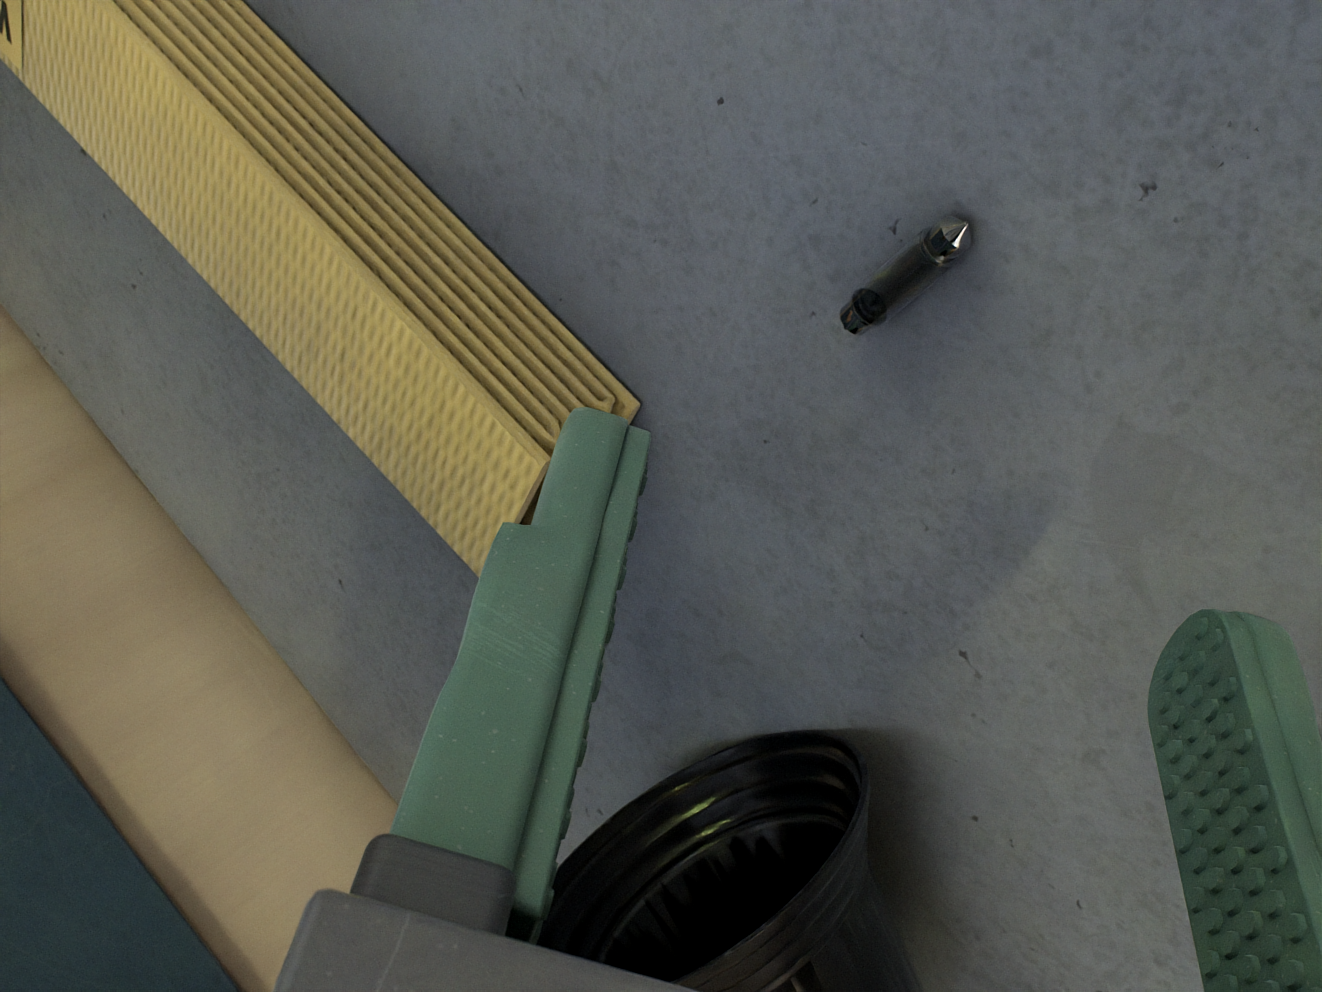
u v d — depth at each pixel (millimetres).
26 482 498
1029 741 268
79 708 466
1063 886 281
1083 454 230
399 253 297
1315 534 209
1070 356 223
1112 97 199
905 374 247
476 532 305
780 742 318
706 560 308
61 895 422
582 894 316
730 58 240
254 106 307
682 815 328
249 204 304
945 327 236
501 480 289
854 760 290
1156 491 224
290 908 465
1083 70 200
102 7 306
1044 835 278
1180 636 176
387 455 314
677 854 325
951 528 256
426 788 114
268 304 318
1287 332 198
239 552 472
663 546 316
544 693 125
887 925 281
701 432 290
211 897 455
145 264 419
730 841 324
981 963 310
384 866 104
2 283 499
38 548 488
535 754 120
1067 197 211
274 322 320
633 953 313
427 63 293
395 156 312
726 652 319
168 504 493
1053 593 248
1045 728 264
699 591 315
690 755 348
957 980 318
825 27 225
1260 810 147
